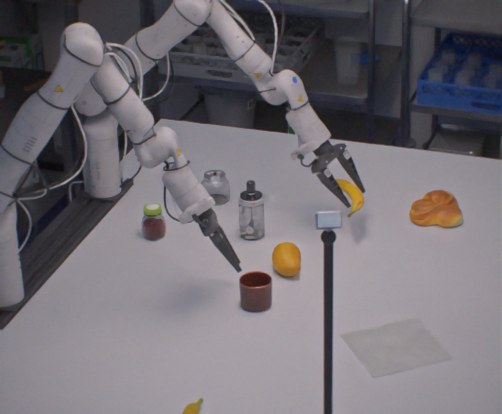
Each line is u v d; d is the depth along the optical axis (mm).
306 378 3002
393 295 3299
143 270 3433
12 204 3190
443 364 3035
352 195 3522
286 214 3676
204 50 5093
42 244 3524
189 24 3351
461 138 4992
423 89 4744
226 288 3347
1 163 3057
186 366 3054
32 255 3476
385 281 3357
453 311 3228
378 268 3413
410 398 2925
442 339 3124
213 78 5013
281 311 3248
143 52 3441
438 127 5328
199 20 3341
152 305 3285
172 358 3084
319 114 5474
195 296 3317
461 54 5163
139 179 3882
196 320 3222
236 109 5236
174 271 3425
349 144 4052
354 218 3647
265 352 3097
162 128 3136
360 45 5307
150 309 3270
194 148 4053
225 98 5206
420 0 5249
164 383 2998
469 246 3499
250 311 3244
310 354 3085
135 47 3448
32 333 3187
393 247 3504
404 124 4815
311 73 5070
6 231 3164
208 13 3366
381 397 2932
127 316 3244
